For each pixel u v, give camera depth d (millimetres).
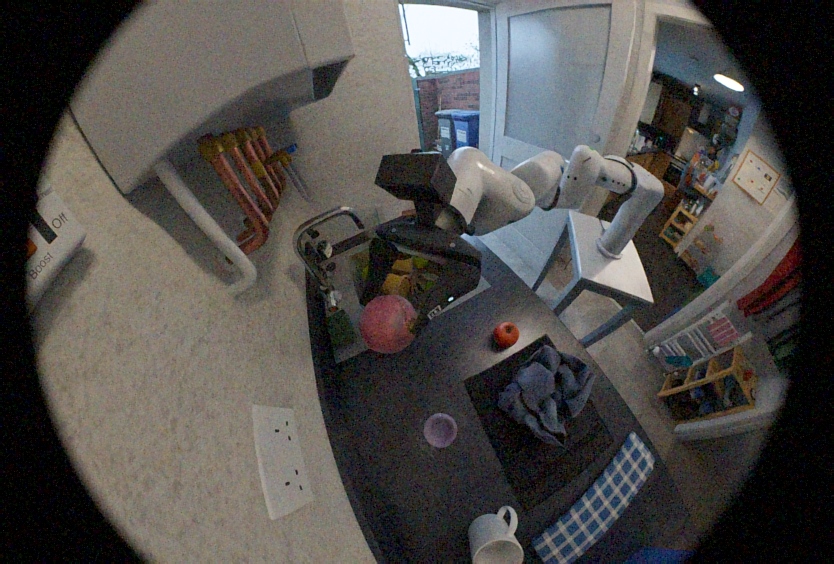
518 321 448
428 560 154
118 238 61
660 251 1409
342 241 776
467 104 2737
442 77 2786
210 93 73
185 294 142
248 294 272
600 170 330
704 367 427
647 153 1579
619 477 160
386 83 433
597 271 483
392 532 200
